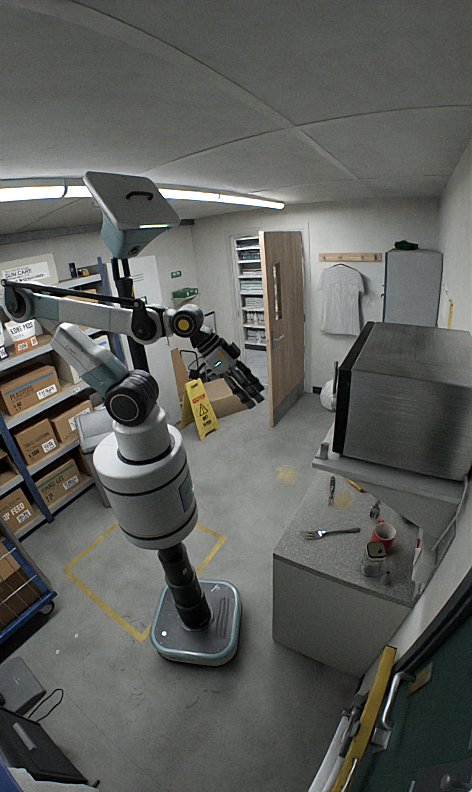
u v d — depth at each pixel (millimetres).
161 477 843
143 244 857
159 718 1043
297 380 3744
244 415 3640
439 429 617
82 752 858
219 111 699
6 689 1040
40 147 712
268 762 832
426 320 2202
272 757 851
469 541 497
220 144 989
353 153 1149
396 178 1653
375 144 1003
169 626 1358
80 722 993
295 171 1518
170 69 465
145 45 370
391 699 463
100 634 1462
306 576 982
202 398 3289
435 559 685
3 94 404
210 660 1194
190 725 1013
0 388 1969
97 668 1272
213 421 3380
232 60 453
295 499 2366
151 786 745
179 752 894
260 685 1176
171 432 989
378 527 976
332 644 1102
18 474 2074
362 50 403
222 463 2886
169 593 1542
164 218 819
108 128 702
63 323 783
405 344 798
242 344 4330
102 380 798
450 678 360
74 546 2082
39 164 845
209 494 2527
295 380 3685
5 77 356
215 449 3097
